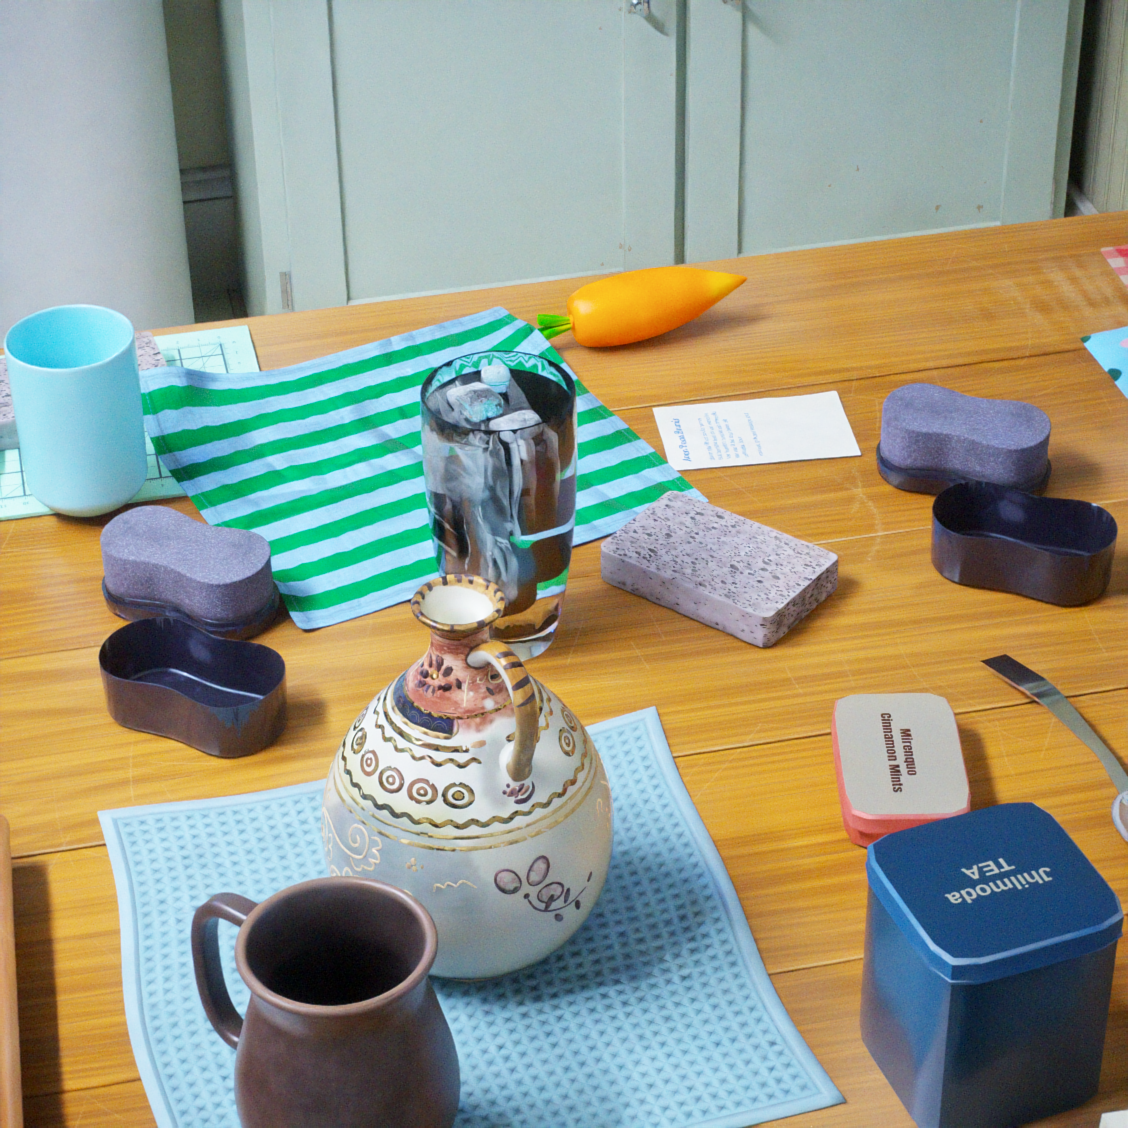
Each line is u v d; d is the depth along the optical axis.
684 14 2.897
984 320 1.750
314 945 1.159
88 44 2.779
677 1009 1.261
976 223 3.103
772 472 1.615
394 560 1.544
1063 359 1.712
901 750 1.374
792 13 2.911
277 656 1.427
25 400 1.529
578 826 1.227
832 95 2.975
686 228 3.024
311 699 1.449
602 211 2.992
